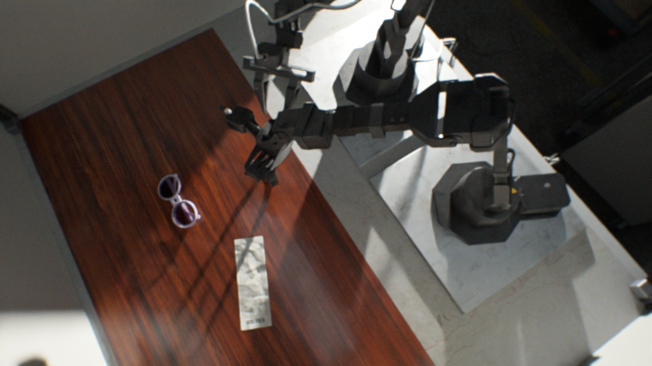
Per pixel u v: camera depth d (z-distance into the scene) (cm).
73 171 92.2
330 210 89.2
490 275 83.5
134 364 78.6
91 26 88.7
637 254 163.5
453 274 83.5
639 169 140.5
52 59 90.2
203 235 87.3
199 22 105.0
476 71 193.0
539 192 83.9
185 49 103.7
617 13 180.6
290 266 85.1
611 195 157.7
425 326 81.2
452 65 102.8
